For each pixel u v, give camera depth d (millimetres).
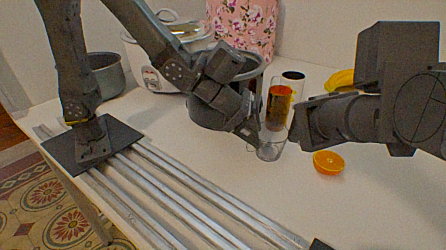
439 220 444
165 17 812
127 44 766
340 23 960
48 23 402
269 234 393
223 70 447
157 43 418
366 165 563
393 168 555
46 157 857
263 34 960
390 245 406
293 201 482
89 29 861
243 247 376
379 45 222
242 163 573
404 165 562
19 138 2095
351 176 536
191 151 611
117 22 932
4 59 708
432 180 524
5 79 727
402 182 520
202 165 569
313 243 374
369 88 252
